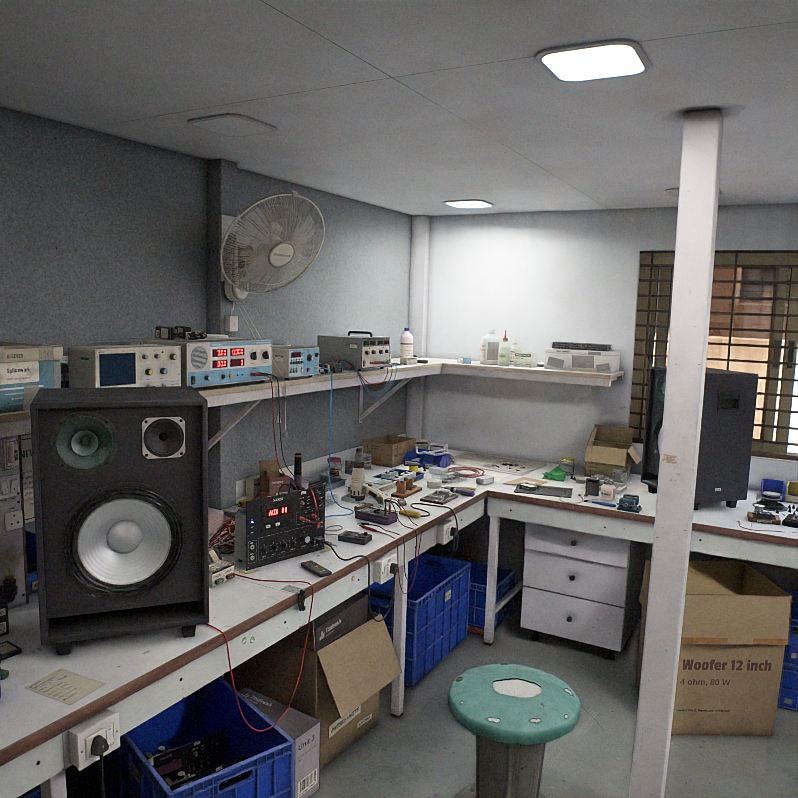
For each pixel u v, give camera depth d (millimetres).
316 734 2435
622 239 3881
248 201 3129
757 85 1731
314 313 3635
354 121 2232
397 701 2934
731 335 3661
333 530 2791
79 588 1724
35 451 1628
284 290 3406
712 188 1967
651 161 2655
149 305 2699
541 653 3549
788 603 2775
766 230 3522
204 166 2880
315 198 3555
